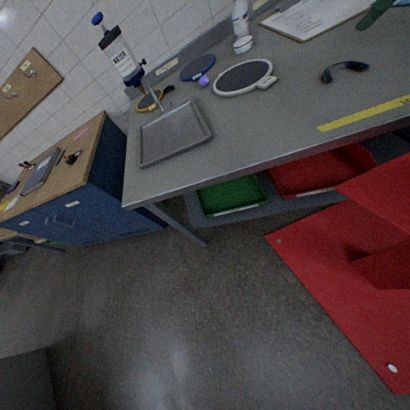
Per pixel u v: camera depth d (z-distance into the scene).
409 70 0.268
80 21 0.703
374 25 0.350
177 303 0.959
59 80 0.874
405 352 0.529
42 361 1.175
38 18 0.693
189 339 0.842
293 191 0.789
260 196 0.857
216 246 1.014
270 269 0.821
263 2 0.647
